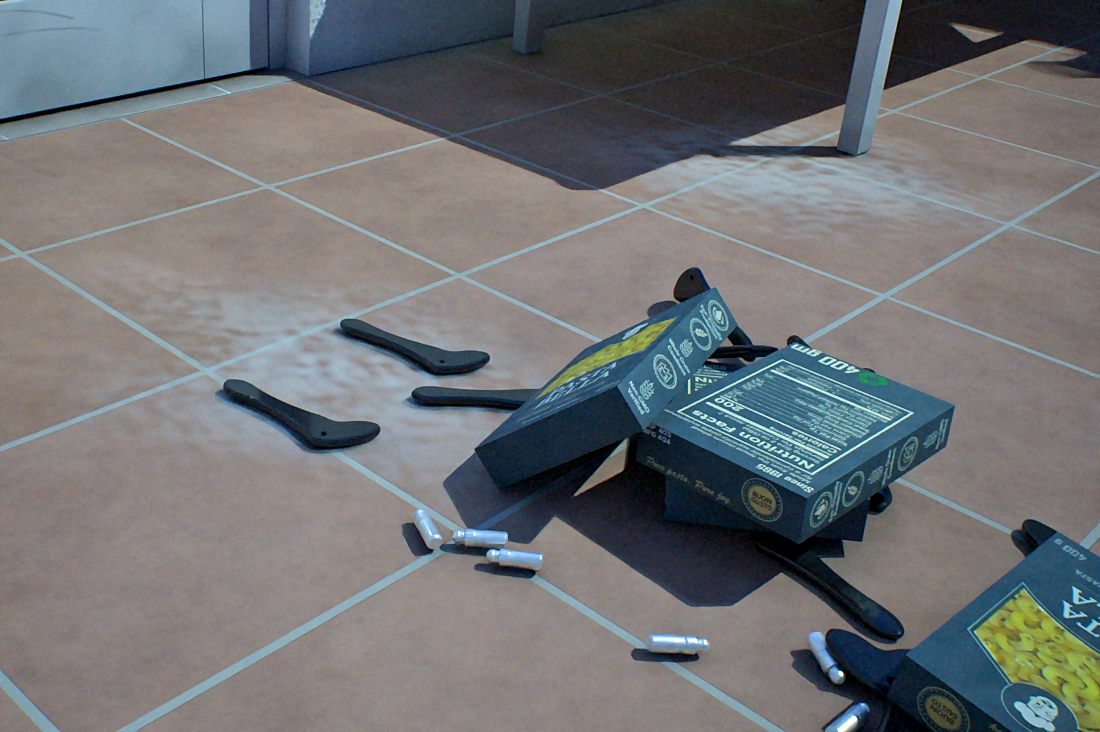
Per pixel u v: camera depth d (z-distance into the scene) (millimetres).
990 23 2409
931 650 729
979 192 1571
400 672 761
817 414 904
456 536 864
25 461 932
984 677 717
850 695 766
